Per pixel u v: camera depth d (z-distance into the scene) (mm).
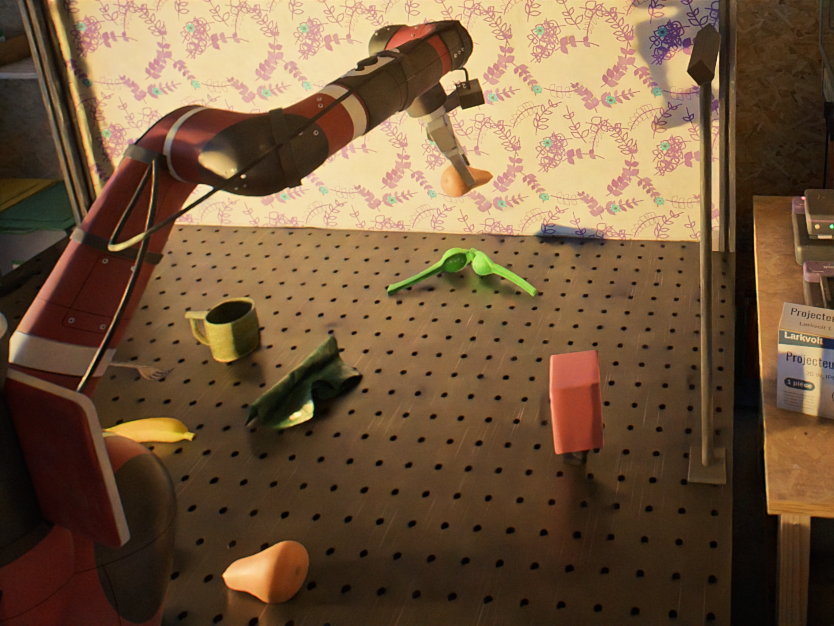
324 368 1421
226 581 1023
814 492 1094
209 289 1684
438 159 1843
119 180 944
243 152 916
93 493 643
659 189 1813
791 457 1153
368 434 1283
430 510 1141
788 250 1694
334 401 1356
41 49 1807
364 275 1726
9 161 2865
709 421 1172
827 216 1598
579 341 1499
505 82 1773
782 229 1779
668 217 1833
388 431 1288
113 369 1444
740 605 1749
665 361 1441
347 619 988
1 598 655
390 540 1094
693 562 1055
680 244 1828
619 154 1794
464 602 1007
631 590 1019
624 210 1834
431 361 1451
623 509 1137
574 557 1065
